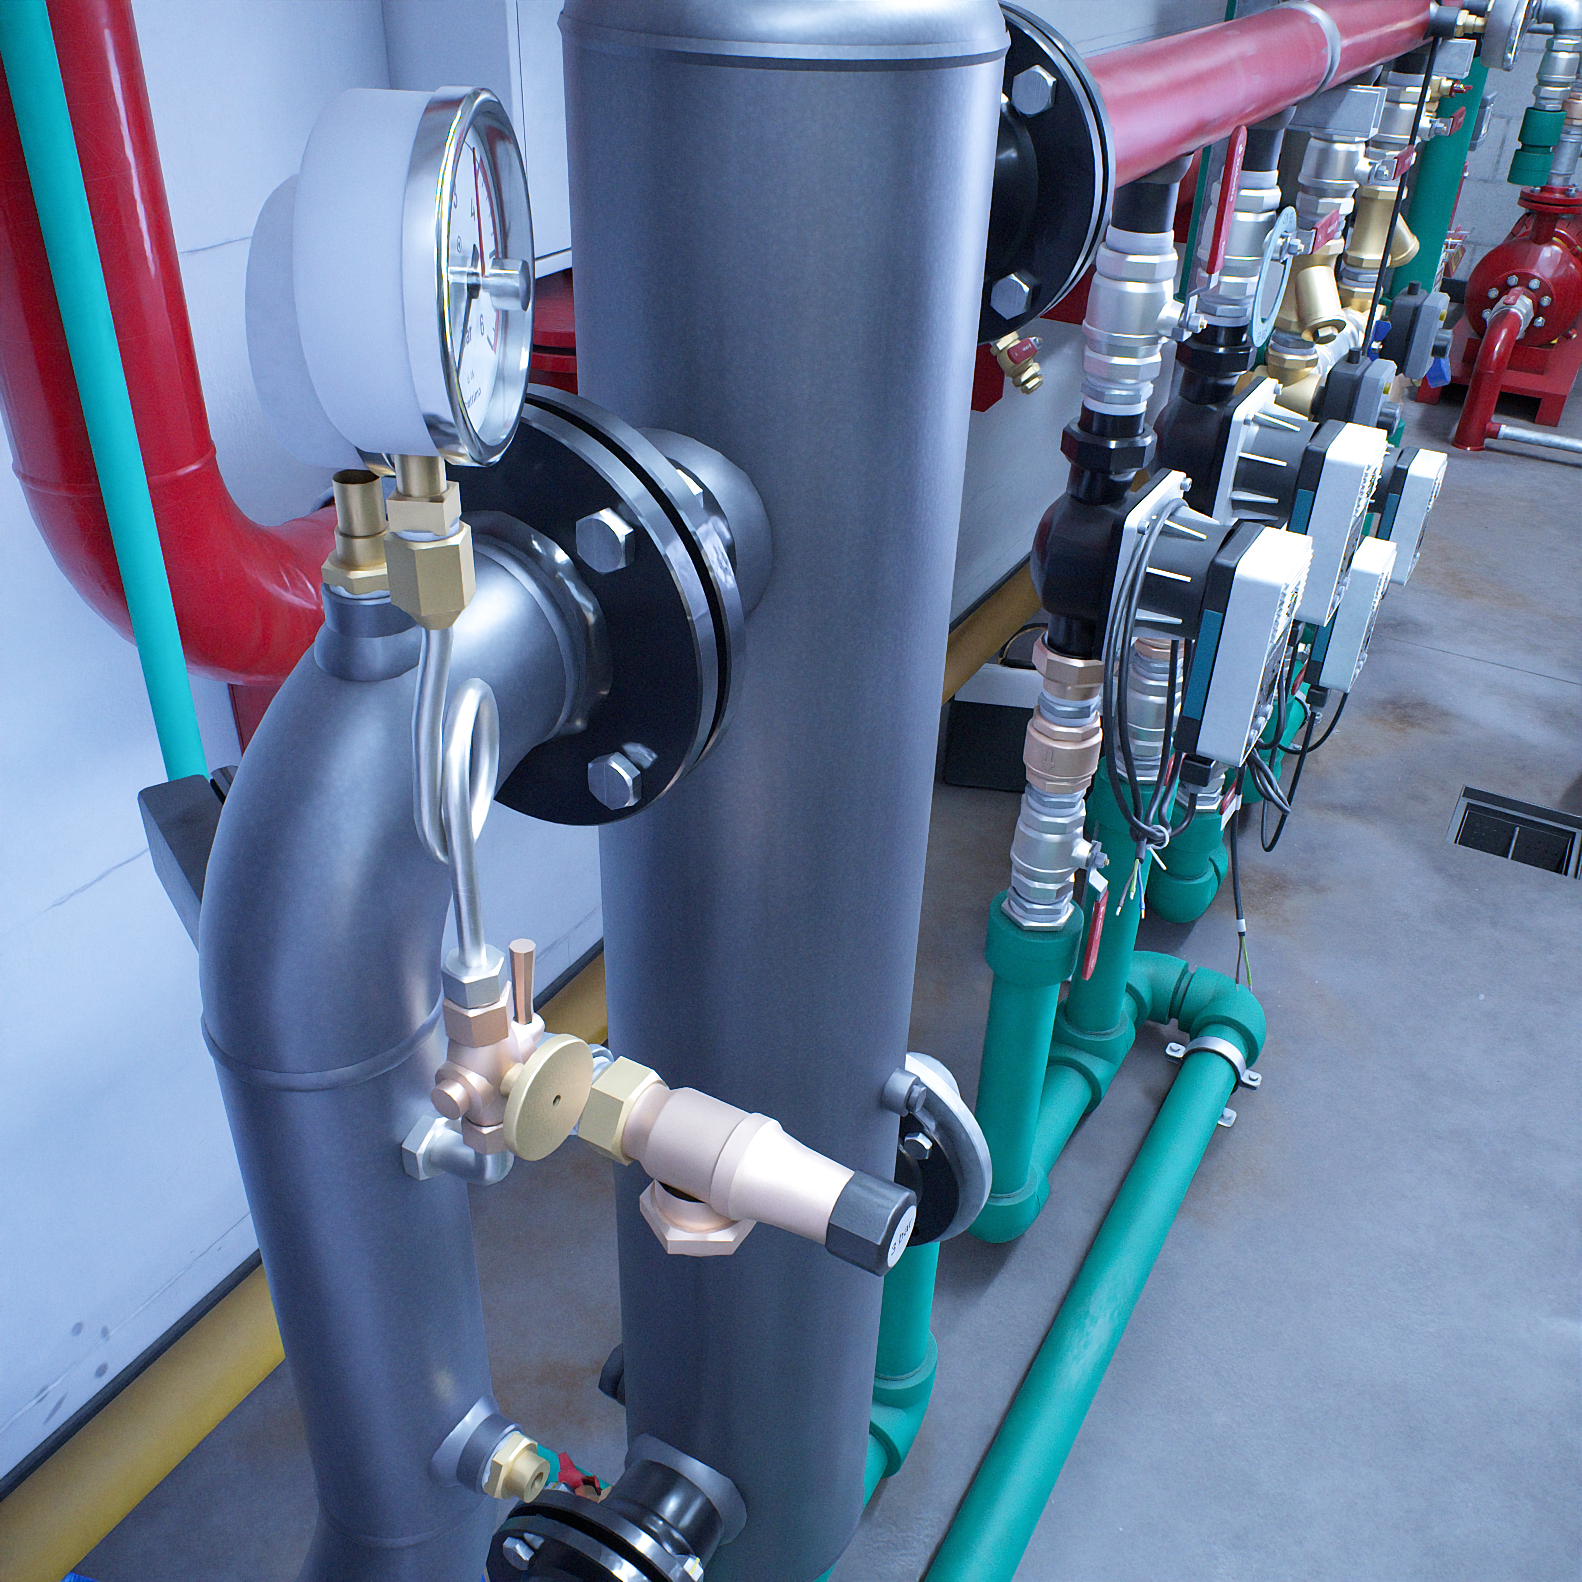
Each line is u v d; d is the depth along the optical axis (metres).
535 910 1.780
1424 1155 1.772
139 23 1.001
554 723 0.510
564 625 0.495
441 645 0.386
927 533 0.626
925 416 0.592
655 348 0.566
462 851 0.421
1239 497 1.336
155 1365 0.984
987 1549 1.238
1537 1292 1.607
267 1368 1.019
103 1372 1.356
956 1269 1.605
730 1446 0.923
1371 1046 1.932
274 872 0.446
